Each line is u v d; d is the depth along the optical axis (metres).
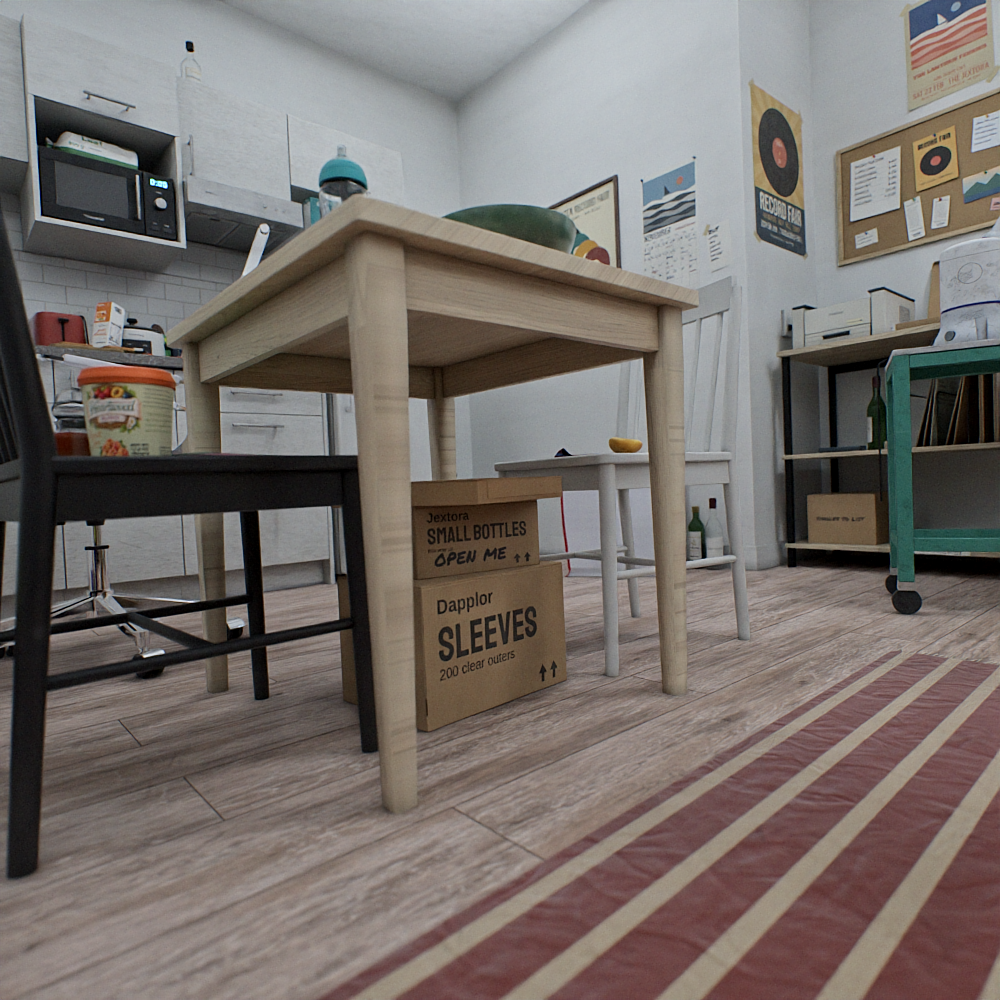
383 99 3.706
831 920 0.584
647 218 3.034
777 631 1.666
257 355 1.092
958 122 2.654
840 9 2.975
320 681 1.397
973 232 2.644
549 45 3.440
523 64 3.591
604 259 3.227
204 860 0.731
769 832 0.730
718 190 2.764
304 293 0.949
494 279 0.935
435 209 3.935
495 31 3.416
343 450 2.826
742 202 2.687
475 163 3.935
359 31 3.373
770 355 2.818
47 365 2.171
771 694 1.197
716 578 2.552
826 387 3.103
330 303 0.891
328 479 0.977
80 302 2.737
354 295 0.810
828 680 1.263
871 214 2.905
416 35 3.421
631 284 1.075
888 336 2.429
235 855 0.738
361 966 0.558
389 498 0.805
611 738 1.026
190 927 0.618
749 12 2.721
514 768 0.933
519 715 1.145
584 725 1.085
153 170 2.887
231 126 2.830
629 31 3.060
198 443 1.321
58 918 0.640
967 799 0.784
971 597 1.987
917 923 0.575
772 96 2.842
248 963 0.568
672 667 1.213
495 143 3.793
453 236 0.838
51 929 0.624
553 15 3.316
